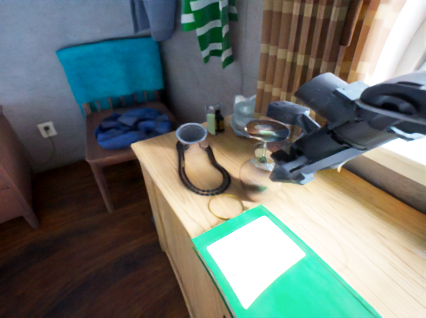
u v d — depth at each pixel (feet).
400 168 1.747
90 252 3.674
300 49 1.719
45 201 4.519
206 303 2.178
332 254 1.578
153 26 3.514
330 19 1.521
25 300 3.430
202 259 1.539
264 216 1.654
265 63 2.085
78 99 4.339
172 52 4.353
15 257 3.776
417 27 1.587
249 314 1.324
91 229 3.966
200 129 2.397
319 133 1.226
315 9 1.564
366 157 1.936
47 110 4.642
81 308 3.279
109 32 4.371
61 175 5.070
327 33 1.567
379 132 1.037
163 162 2.311
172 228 2.511
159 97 4.752
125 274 3.423
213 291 1.867
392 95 0.902
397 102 0.892
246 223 1.622
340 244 1.617
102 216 4.155
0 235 4.063
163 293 3.260
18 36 3.916
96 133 3.773
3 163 3.390
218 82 3.389
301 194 1.890
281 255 1.470
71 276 3.490
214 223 1.740
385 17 1.362
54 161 5.213
